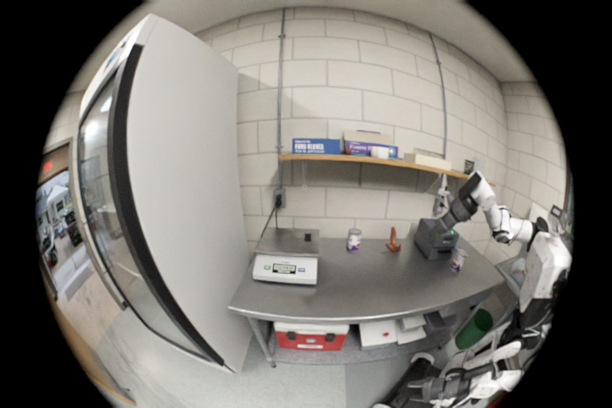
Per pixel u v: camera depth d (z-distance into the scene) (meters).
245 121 0.888
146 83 0.208
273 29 0.600
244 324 1.005
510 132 0.548
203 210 0.642
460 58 0.455
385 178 0.965
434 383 0.206
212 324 0.631
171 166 0.427
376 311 0.553
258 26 0.581
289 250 0.768
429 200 0.988
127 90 0.155
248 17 0.527
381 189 0.997
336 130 0.884
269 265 0.729
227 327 0.768
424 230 0.878
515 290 0.351
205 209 0.657
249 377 0.836
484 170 0.820
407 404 0.425
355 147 0.803
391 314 0.527
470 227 1.028
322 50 0.673
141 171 0.303
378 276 0.739
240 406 0.572
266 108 0.852
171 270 0.435
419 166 0.684
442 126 0.774
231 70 0.633
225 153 0.784
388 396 0.555
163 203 0.409
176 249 0.472
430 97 0.708
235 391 0.690
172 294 0.424
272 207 1.094
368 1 0.329
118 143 0.199
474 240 1.074
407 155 0.795
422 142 0.845
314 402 0.669
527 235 0.214
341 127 0.874
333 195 1.036
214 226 0.734
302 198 1.058
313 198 1.053
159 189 0.386
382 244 1.003
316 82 0.772
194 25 0.419
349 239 0.935
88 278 0.971
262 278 0.709
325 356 0.883
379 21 0.492
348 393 0.717
